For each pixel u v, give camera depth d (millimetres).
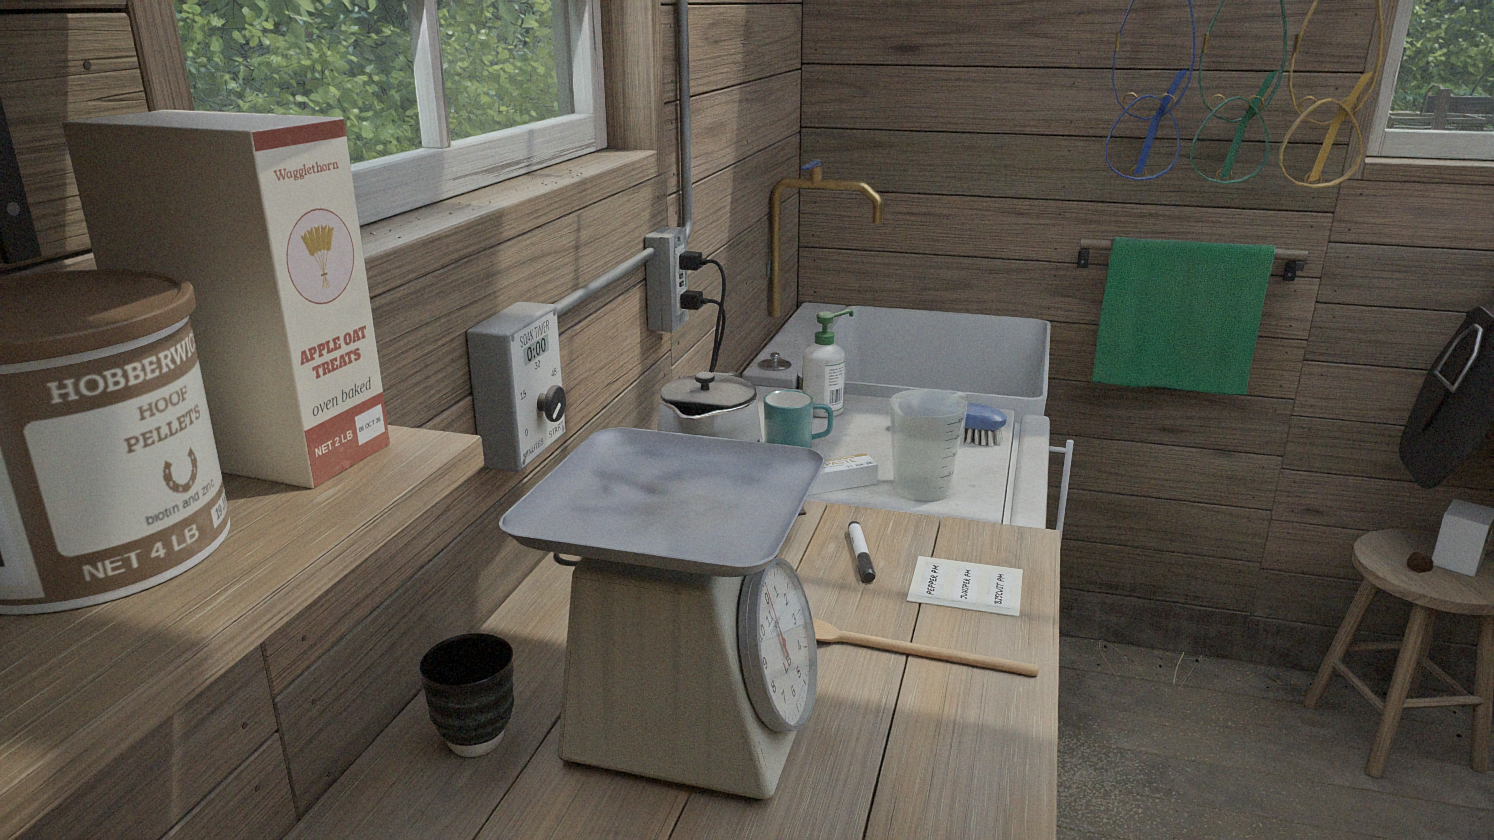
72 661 445
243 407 596
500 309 1170
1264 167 2236
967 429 1821
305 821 908
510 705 981
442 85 1158
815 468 996
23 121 608
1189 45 2190
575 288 1355
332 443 611
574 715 946
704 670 896
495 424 1131
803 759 983
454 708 942
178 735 772
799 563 1334
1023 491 1636
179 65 709
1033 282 2453
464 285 1092
